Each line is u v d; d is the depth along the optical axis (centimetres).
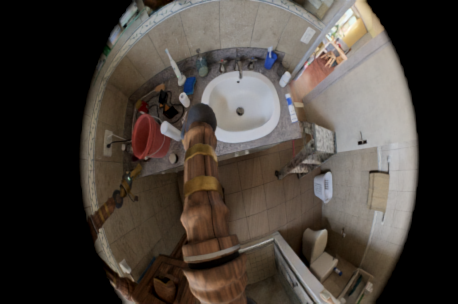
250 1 20.7
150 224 49.0
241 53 51.8
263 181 142.5
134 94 32.3
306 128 83.0
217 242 7.1
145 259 27.6
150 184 61.7
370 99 39.0
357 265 47.3
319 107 125.3
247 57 56.0
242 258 7.4
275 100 58.3
